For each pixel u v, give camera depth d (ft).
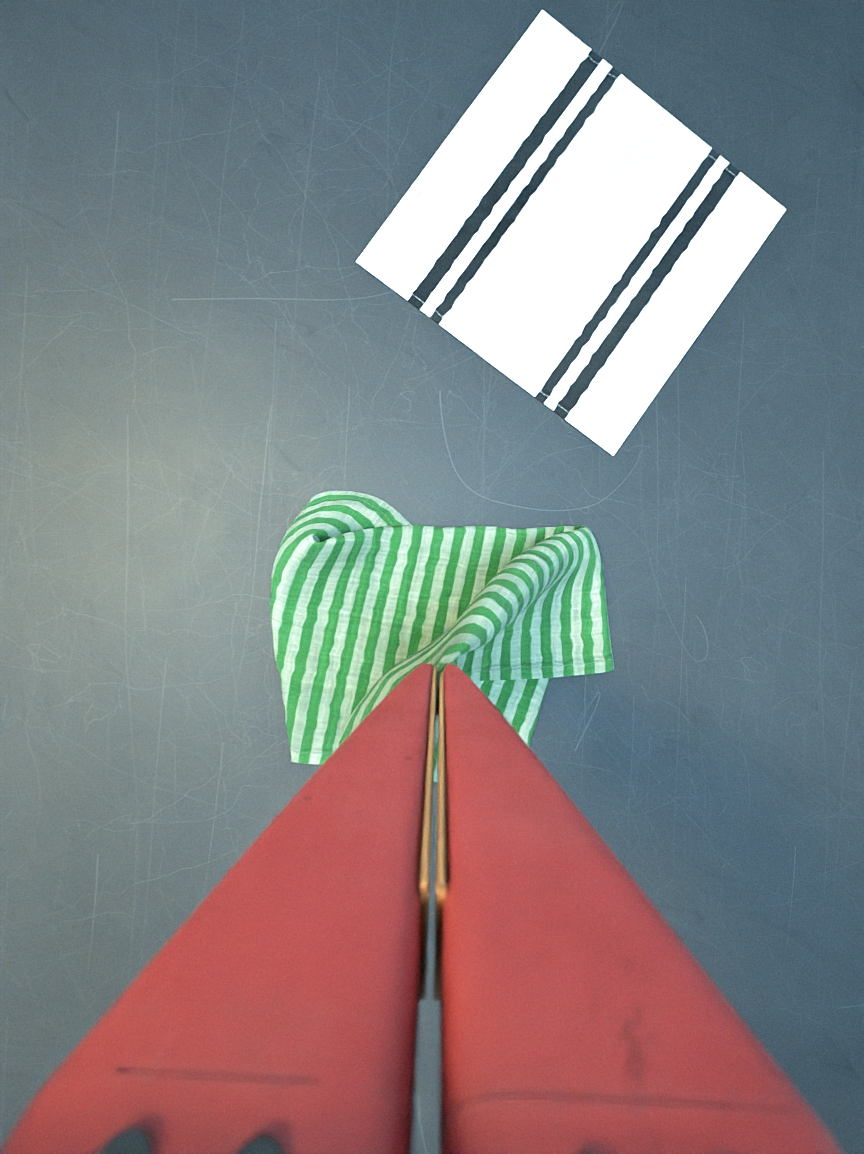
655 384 1.051
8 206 0.956
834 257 1.084
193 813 0.991
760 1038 1.085
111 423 0.973
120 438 0.975
